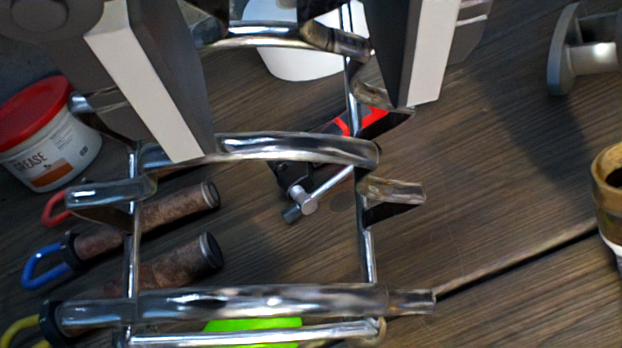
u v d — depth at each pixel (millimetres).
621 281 284
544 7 474
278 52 544
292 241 407
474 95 434
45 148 585
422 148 417
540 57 432
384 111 447
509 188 358
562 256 309
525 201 346
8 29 59
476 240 341
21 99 640
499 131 396
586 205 326
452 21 77
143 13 65
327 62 534
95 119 156
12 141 562
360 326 175
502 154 380
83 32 62
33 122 566
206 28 109
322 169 449
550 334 283
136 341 166
